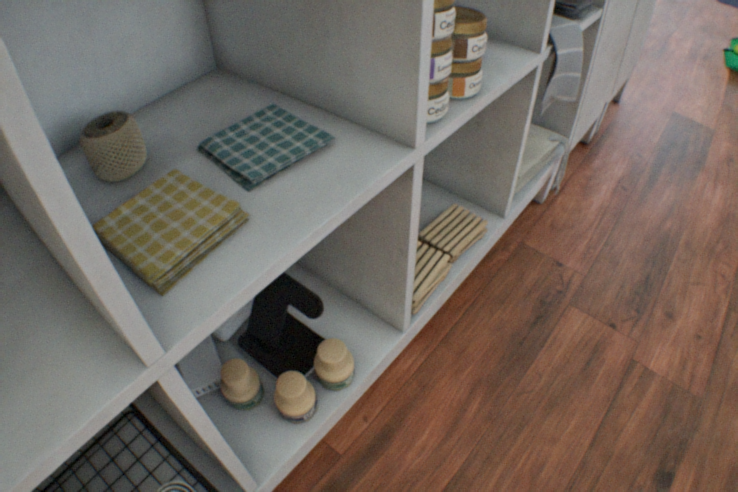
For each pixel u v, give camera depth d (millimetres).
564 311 1090
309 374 774
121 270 430
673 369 970
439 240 932
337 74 553
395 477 845
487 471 847
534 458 859
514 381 973
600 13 923
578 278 1156
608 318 1072
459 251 916
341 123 587
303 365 769
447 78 558
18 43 453
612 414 910
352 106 571
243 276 424
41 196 229
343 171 522
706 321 1052
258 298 778
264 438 699
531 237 1253
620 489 803
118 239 434
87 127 494
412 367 1003
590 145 1545
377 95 533
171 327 387
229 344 812
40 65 489
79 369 357
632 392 940
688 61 2101
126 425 705
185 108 627
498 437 892
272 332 774
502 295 1126
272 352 783
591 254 1209
